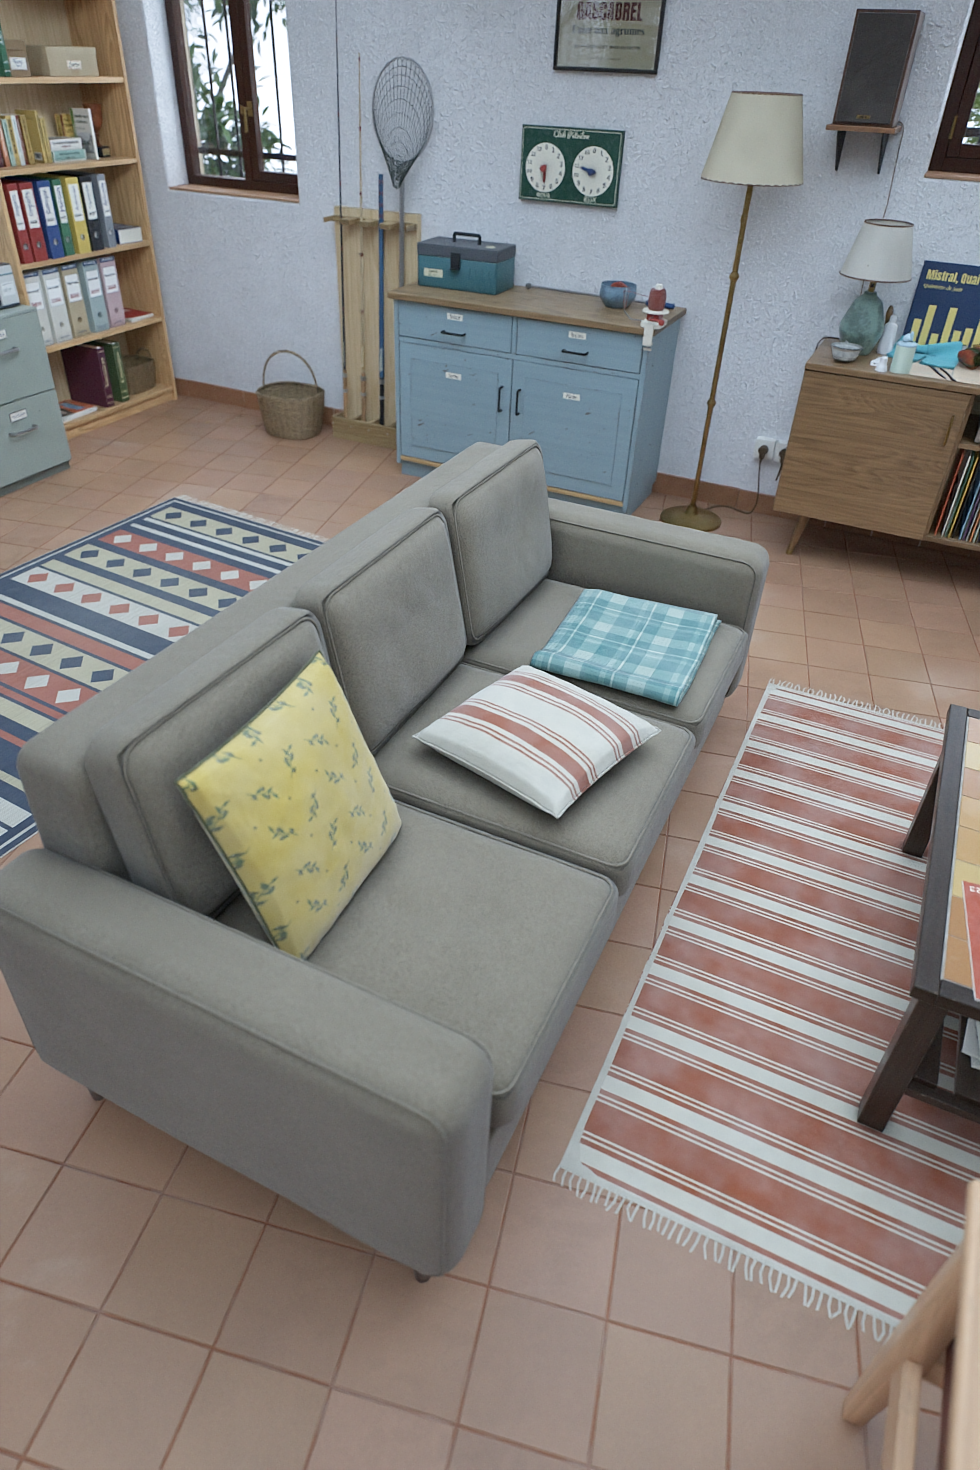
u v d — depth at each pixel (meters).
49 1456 1.328
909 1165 1.718
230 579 3.513
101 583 3.456
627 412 3.772
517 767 1.818
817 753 2.740
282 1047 1.220
